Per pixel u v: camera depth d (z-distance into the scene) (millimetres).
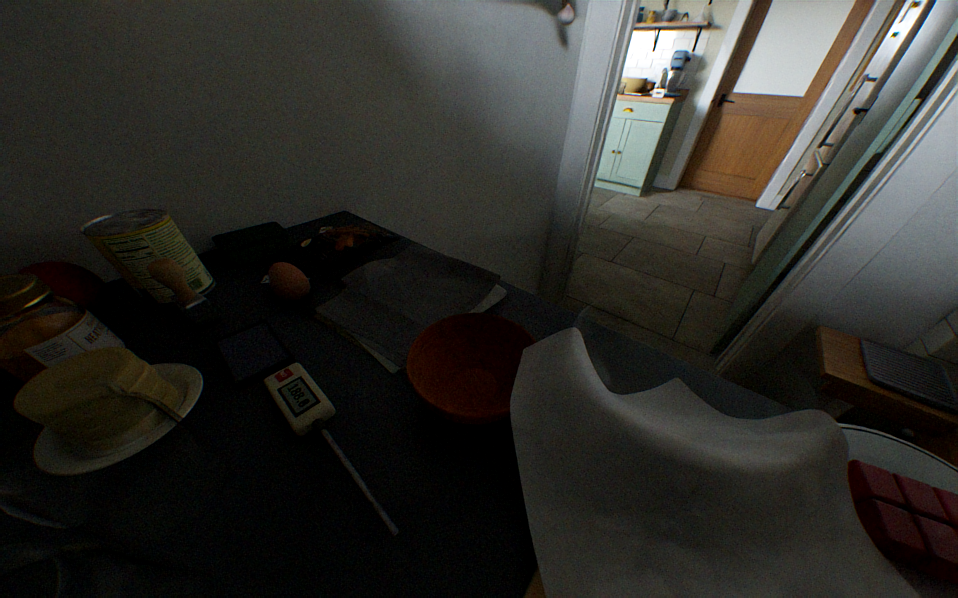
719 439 207
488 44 760
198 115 424
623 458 178
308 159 554
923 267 834
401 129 672
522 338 288
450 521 208
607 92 1117
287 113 502
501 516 210
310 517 208
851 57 2348
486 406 267
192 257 385
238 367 296
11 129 317
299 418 249
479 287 403
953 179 730
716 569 176
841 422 1068
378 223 729
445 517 209
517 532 203
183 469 230
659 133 2925
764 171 3158
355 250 454
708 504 170
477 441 253
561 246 1531
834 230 943
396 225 774
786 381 1208
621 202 3196
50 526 198
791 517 177
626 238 2515
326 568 187
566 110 1185
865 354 807
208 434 252
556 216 1464
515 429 213
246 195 505
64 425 211
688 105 3121
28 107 319
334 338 344
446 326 298
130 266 340
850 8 2365
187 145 428
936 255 808
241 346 318
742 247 2423
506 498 219
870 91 1454
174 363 294
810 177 1757
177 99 403
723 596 167
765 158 3114
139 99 378
